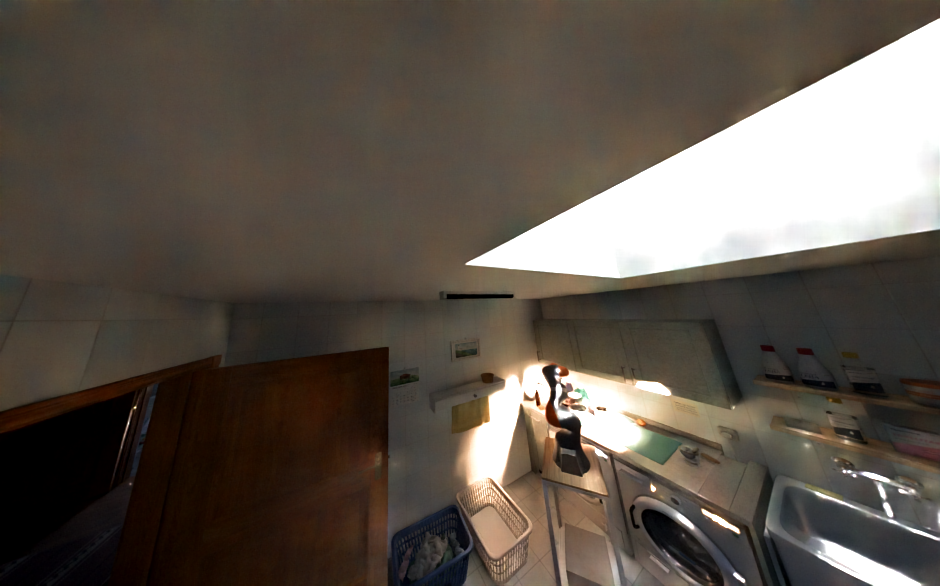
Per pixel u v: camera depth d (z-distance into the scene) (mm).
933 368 904
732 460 1318
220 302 1231
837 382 1084
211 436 1058
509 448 2108
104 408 2241
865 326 1029
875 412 1002
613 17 103
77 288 607
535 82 131
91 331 643
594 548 1288
